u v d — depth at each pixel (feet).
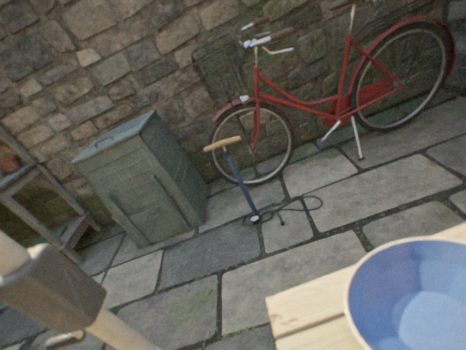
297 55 6.526
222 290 4.894
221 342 4.099
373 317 1.068
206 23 5.996
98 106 6.890
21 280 0.978
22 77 6.376
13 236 9.325
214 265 5.495
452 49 5.520
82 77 6.479
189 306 4.920
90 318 1.184
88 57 6.226
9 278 0.984
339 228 4.882
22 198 8.392
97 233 9.154
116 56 6.246
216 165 6.563
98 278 6.939
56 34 5.907
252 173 7.882
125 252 7.384
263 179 7.082
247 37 6.242
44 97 6.680
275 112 5.846
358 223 4.789
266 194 6.720
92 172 5.907
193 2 5.751
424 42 6.546
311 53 6.507
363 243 4.421
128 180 6.067
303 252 4.795
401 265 1.159
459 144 5.268
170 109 7.083
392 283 1.153
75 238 8.029
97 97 6.792
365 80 7.024
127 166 5.859
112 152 5.669
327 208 5.412
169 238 7.004
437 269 1.103
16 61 6.166
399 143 6.085
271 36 4.145
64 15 5.717
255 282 4.719
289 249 4.988
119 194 6.248
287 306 1.350
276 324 1.300
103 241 8.490
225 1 5.784
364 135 6.964
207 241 6.223
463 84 6.474
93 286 1.256
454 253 1.063
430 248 1.111
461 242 1.039
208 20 5.964
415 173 5.154
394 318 1.089
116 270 6.875
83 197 8.542
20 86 6.512
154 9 5.798
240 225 6.172
